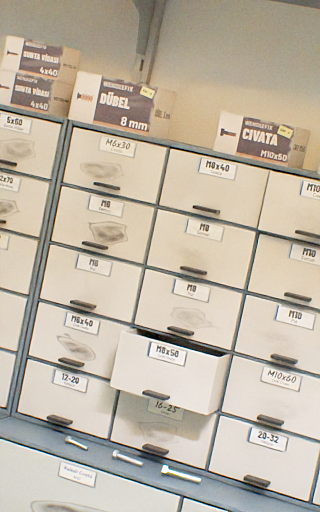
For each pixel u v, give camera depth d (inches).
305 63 90.24
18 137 88.89
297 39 90.38
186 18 93.27
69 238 87.80
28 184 88.76
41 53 91.03
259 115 91.59
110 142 86.37
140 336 83.71
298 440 82.57
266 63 91.25
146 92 87.55
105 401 87.32
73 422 88.24
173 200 84.99
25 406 89.52
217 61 92.55
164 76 94.05
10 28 98.39
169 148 85.04
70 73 92.64
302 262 82.01
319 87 89.95
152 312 85.83
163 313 85.55
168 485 81.22
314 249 81.63
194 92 93.27
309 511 82.10
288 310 82.40
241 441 83.95
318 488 82.22
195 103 93.27
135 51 94.79
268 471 83.37
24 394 89.51
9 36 91.75
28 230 88.90
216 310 84.21
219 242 83.95
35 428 88.18
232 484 84.33
